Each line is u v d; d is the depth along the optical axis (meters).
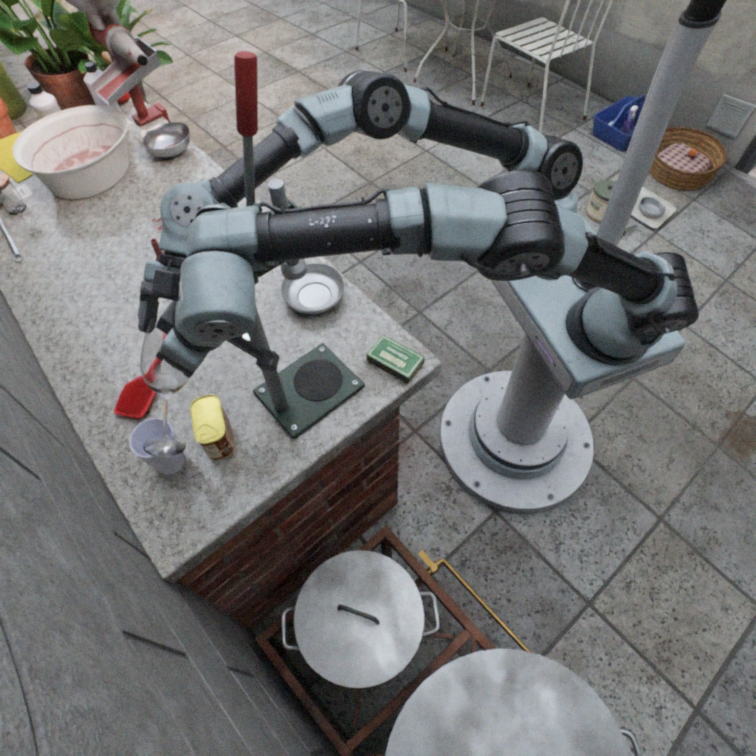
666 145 2.947
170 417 1.111
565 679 0.880
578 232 0.691
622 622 1.604
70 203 1.503
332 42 3.641
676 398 2.036
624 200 1.045
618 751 0.820
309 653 1.127
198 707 0.598
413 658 1.567
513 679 0.880
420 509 1.816
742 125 2.692
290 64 3.472
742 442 1.926
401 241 0.634
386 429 1.315
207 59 3.565
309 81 3.341
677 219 2.596
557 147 1.128
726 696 1.489
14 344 1.042
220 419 1.015
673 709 1.470
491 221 0.623
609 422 1.986
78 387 1.154
